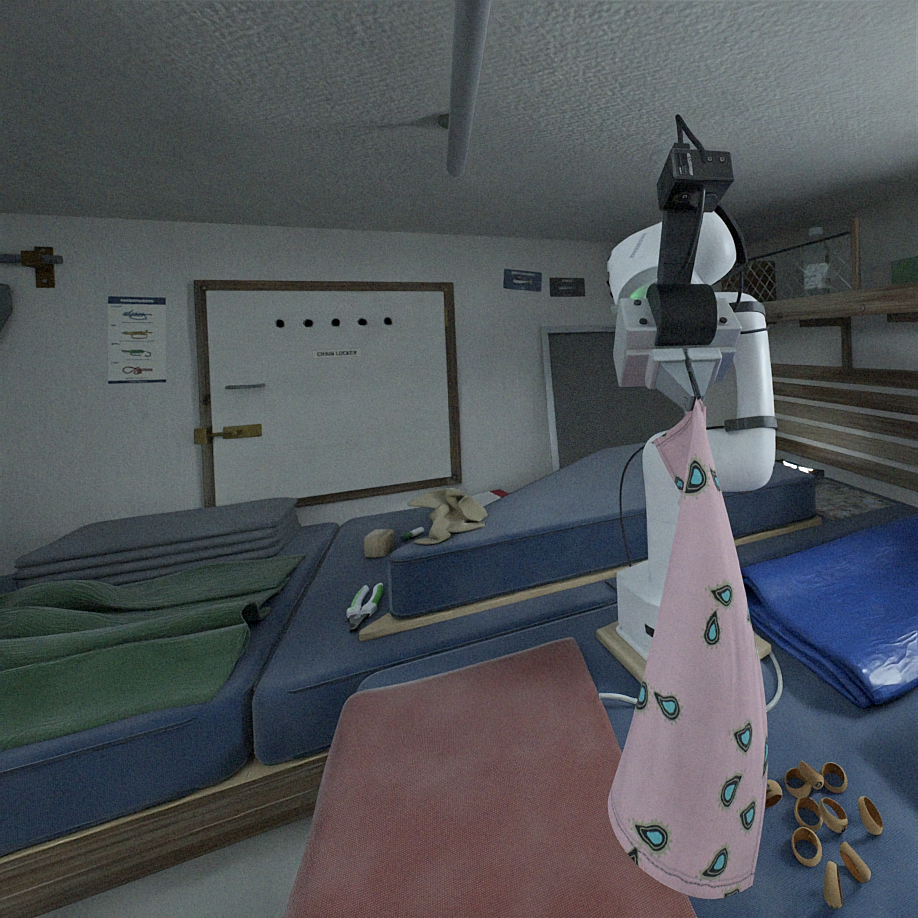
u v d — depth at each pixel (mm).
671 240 346
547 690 566
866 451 1242
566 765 464
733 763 283
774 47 521
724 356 362
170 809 539
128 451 1064
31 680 562
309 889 365
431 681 589
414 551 719
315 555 972
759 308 639
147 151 721
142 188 877
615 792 287
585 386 1448
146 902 534
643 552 855
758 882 361
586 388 1449
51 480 1015
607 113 658
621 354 358
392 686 582
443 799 436
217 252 1130
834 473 1356
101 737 527
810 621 626
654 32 487
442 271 1330
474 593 739
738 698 291
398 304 1254
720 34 494
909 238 1114
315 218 1121
